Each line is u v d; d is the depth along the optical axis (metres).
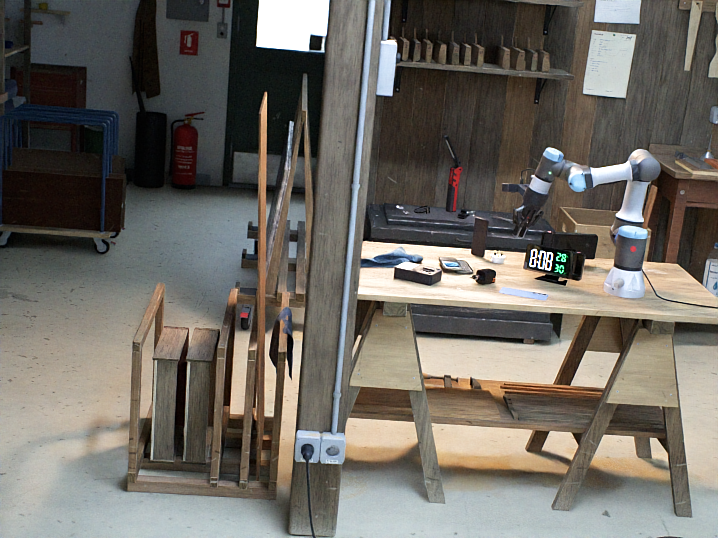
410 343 3.501
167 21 7.605
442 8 5.305
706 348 5.422
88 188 5.979
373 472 3.837
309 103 7.833
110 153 6.070
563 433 4.295
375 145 5.467
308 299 3.184
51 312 5.097
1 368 4.423
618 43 5.384
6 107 6.595
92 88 7.703
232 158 7.902
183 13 7.512
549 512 3.671
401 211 5.277
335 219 3.122
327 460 3.264
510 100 5.436
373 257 3.740
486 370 4.873
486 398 3.780
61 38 7.605
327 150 3.069
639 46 5.393
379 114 5.427
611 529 3.597
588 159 5.534
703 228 5.652
